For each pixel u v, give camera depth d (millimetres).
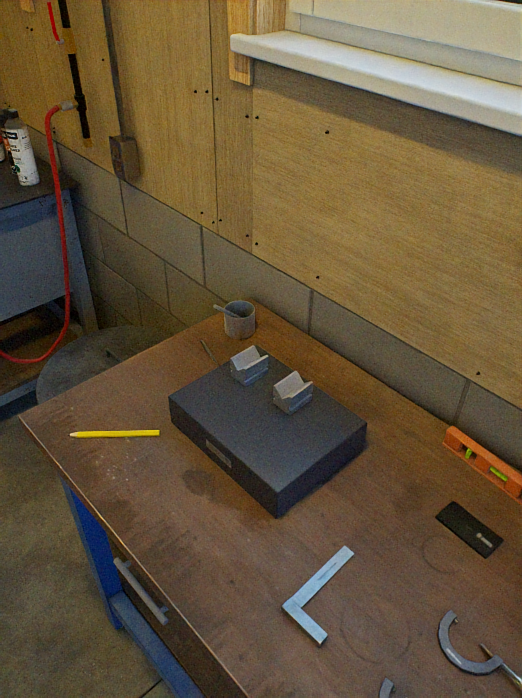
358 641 816
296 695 762
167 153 1477
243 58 1116
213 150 1331
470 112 806
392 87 879
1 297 2016
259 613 844
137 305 2040
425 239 1000
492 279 936
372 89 906
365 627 832
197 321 1757
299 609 838
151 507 981
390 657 800
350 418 1046
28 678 1579
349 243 1139
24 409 2356
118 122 1590
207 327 1367
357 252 1134
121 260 1975
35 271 2059
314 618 840
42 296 2129
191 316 1772
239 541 934
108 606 1577
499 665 784
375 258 1105
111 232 1936
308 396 1070
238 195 1336
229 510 979
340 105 1010
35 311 2539
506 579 892
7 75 2004
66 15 1491
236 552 919
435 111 882
